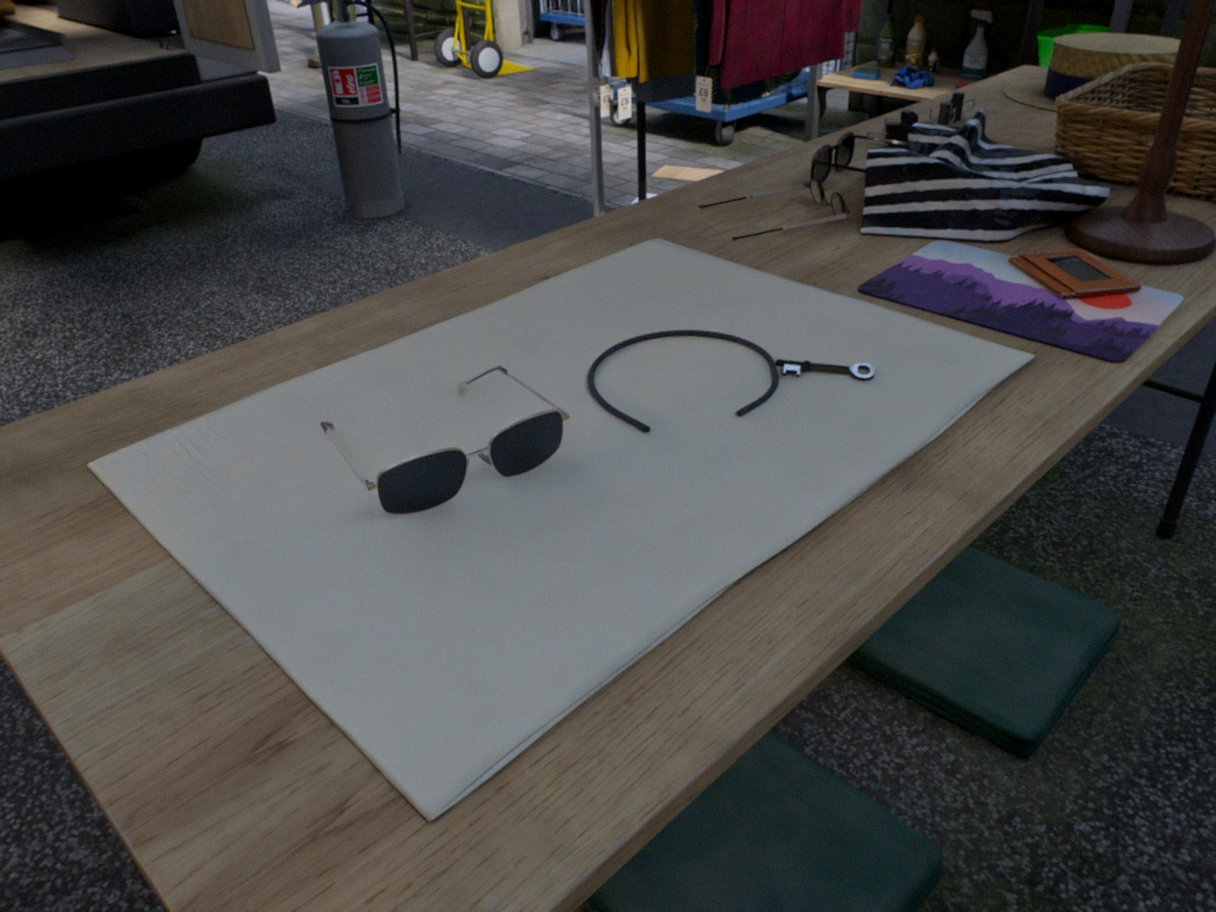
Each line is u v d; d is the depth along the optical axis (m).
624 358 0.792
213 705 0.485
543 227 3.240
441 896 0.393
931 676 1.399
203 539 0.599
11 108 2.805
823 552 0.574
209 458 0.678
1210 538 1.730
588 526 0.598
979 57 3.809
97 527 0.617
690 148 4.026
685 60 2.329
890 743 1.362
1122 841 1.220
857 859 1.150
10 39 3.221
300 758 0.455
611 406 0.714
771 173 1.225
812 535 0.589
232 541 0.596
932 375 0.749
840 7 2.261
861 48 4.316
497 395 0.744
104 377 2.396
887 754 1.346
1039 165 1.127
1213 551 1.699
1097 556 1.697
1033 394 0.727
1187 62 0.887
